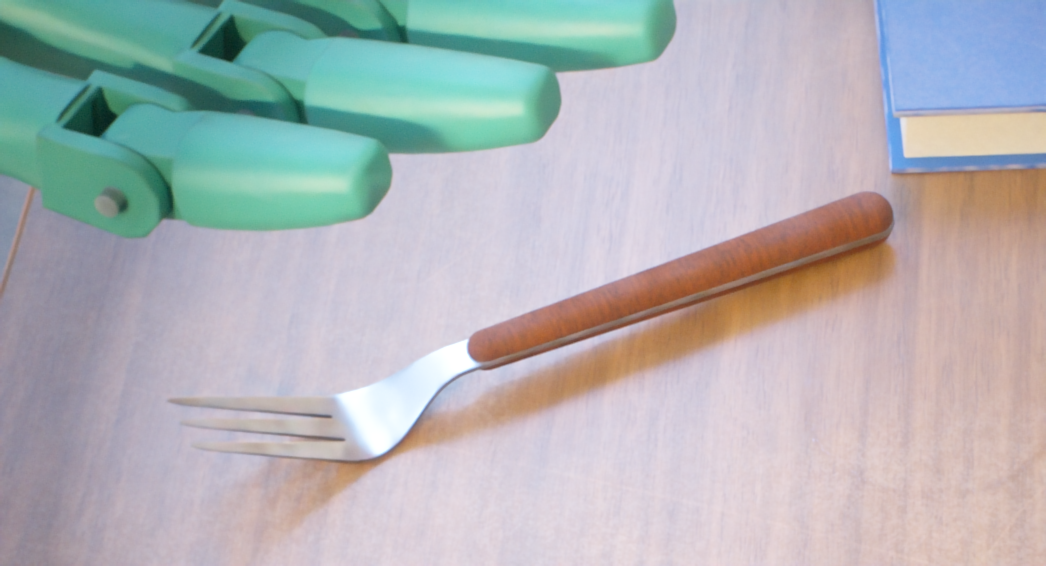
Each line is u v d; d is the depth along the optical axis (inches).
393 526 28.24
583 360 29.65
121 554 28.05
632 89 32.32
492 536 28.15
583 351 29.73
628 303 29.39
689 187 31.29
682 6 33.23
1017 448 28.81
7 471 28.76
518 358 29.16
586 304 29.29
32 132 13.41
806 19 33.06
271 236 30.87
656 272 29.59
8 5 14.02
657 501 28.41
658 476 28.62
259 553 28.04
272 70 13.82
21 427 29.13
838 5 33.21
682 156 31.61
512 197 31.22
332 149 13.08
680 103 32.16
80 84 13.57
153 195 13.32
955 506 28.33
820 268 30.47
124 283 30.43
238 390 29.43
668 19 14.00
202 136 13.26
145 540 28.16
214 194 13.19
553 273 30.46
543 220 30.98
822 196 31.18
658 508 28.36
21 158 13.49
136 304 30.23
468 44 14.14
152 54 13.91
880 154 31.59
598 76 32.47
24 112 13.44
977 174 31.37
